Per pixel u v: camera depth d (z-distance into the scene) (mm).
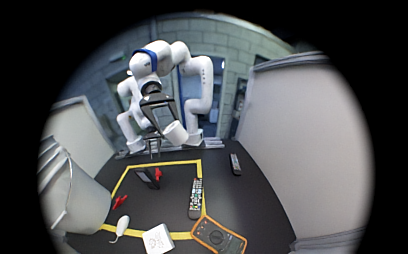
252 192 336
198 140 527
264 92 276
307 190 178
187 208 287
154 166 428
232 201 309
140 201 288
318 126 115
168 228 235
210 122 3952
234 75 955
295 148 215
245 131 539
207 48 571
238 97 1274
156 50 78
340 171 75
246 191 340
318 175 140
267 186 358
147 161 457
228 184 363
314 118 119
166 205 289
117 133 1411
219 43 498
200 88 2987
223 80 1033
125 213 244
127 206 265
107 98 751
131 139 431
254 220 257
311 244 115
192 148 542
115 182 338
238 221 258
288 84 149
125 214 242
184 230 236
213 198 317
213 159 478
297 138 199
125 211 249
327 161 110
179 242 209
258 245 198
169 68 157
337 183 83
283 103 208
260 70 223
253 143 474
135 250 168
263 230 230
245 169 432
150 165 433
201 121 4112
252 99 379
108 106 879
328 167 108
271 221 248
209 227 216
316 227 125
